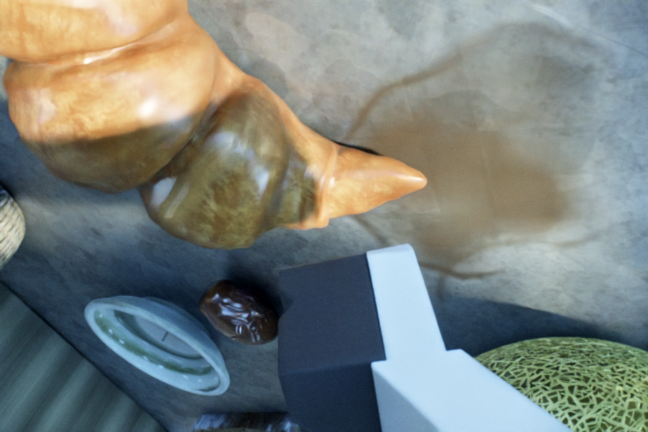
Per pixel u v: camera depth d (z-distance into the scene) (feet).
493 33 0.428
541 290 0.626
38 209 0.979
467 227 0.597
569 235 0.550
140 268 0.995
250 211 0.493
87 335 1.424
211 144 0.473
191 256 0.886
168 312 0.983
